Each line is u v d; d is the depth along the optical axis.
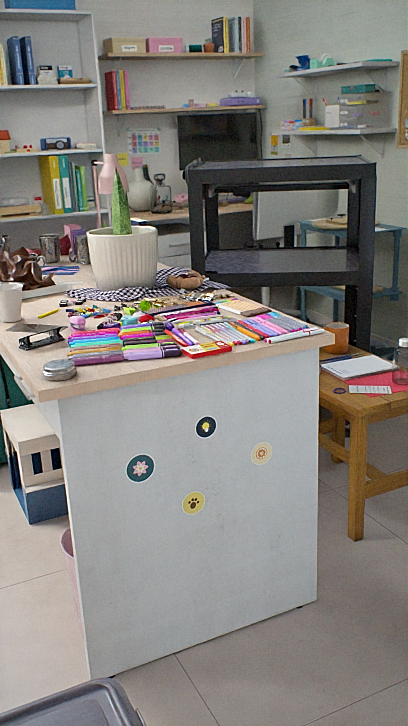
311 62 3.667
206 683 1.621
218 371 1.540
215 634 1.749
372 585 1.932
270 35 4.295
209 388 1.542
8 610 1.897
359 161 2.659
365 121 3.649
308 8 3.911
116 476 1.502
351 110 3.605
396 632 1.754
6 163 4.016
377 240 3.732
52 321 1.818
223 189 2.841
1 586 1.999
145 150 4.365
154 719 1.530
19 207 3.894
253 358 1.533
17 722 1.177
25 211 3.914
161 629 1.670
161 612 1.656
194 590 1.681
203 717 1.529
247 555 1.723
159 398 1.494
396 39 3.345
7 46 3.804
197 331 1.671
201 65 4.371
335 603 1.868
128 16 4.102
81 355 1.497
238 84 4.510
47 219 4.203
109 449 1.476
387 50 3.412
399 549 2.086
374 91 3.371
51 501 2.308
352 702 1.551
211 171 2.522
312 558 1.822
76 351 1.525
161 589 1.637
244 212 4.710
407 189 3.458
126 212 2.060
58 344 1.623
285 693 1.583
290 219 3.878
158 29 4.197
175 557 1.629
